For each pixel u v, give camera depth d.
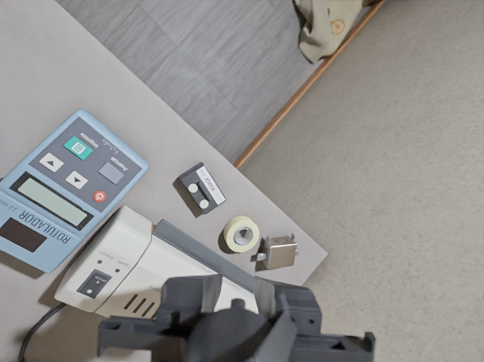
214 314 0.135
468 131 0.456
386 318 0.361
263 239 0.418
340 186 0.602
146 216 0.340
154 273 0.291
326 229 0.548
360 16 1.231
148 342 0.142
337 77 1.009
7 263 0.295
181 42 0.986
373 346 0.141
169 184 0.340
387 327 0.353
